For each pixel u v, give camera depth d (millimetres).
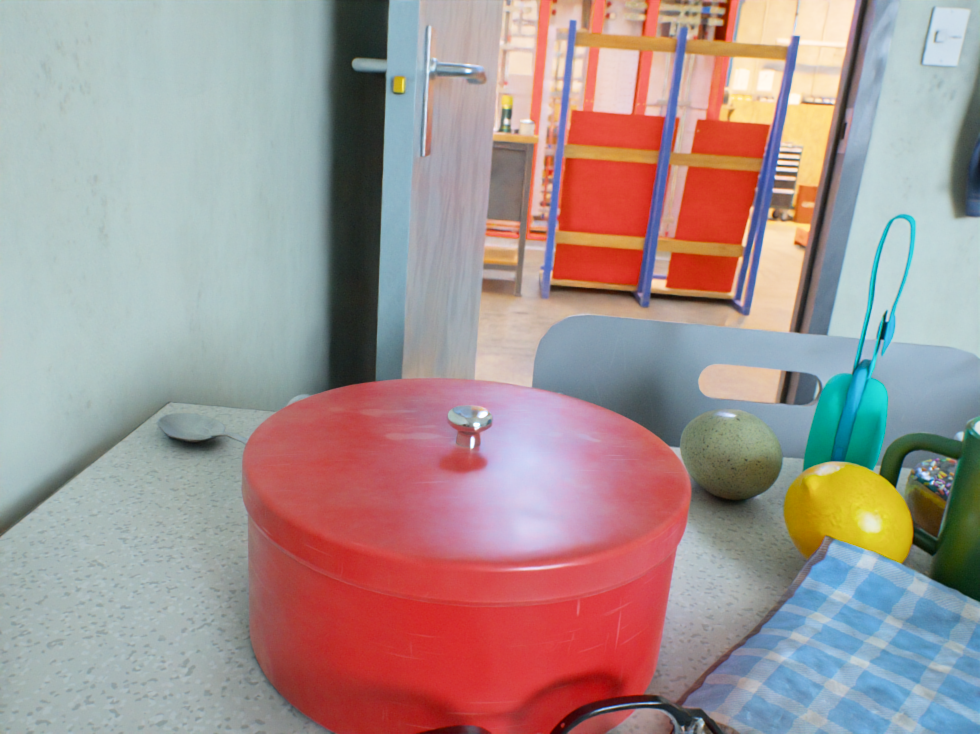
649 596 308
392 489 309
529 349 3500
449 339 1461
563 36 5984
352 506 295
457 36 1199
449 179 1270
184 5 659
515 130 4538
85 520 441
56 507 452
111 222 570
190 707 310
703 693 327
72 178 515
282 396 1064
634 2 5852
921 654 356
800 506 419
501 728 288
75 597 373
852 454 492
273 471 319
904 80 1703
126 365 611
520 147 4311
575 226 4650
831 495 409
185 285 711
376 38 1507
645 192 4522
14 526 429
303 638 298
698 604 403
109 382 587
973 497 392
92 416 567
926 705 319
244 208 849
